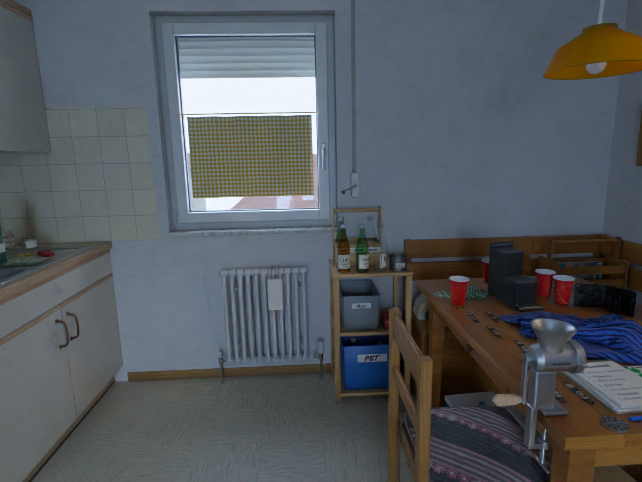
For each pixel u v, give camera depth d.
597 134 2.490
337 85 2.359
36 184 2.377
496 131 2.456
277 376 2.651
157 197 2.427
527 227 2.579
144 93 2.314
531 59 2.387
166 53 2.327
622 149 2.427
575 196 2.557
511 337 1.407
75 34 2.239
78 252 2.171
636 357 1.202
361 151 2.437
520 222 2.570
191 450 1.990
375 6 2.290
